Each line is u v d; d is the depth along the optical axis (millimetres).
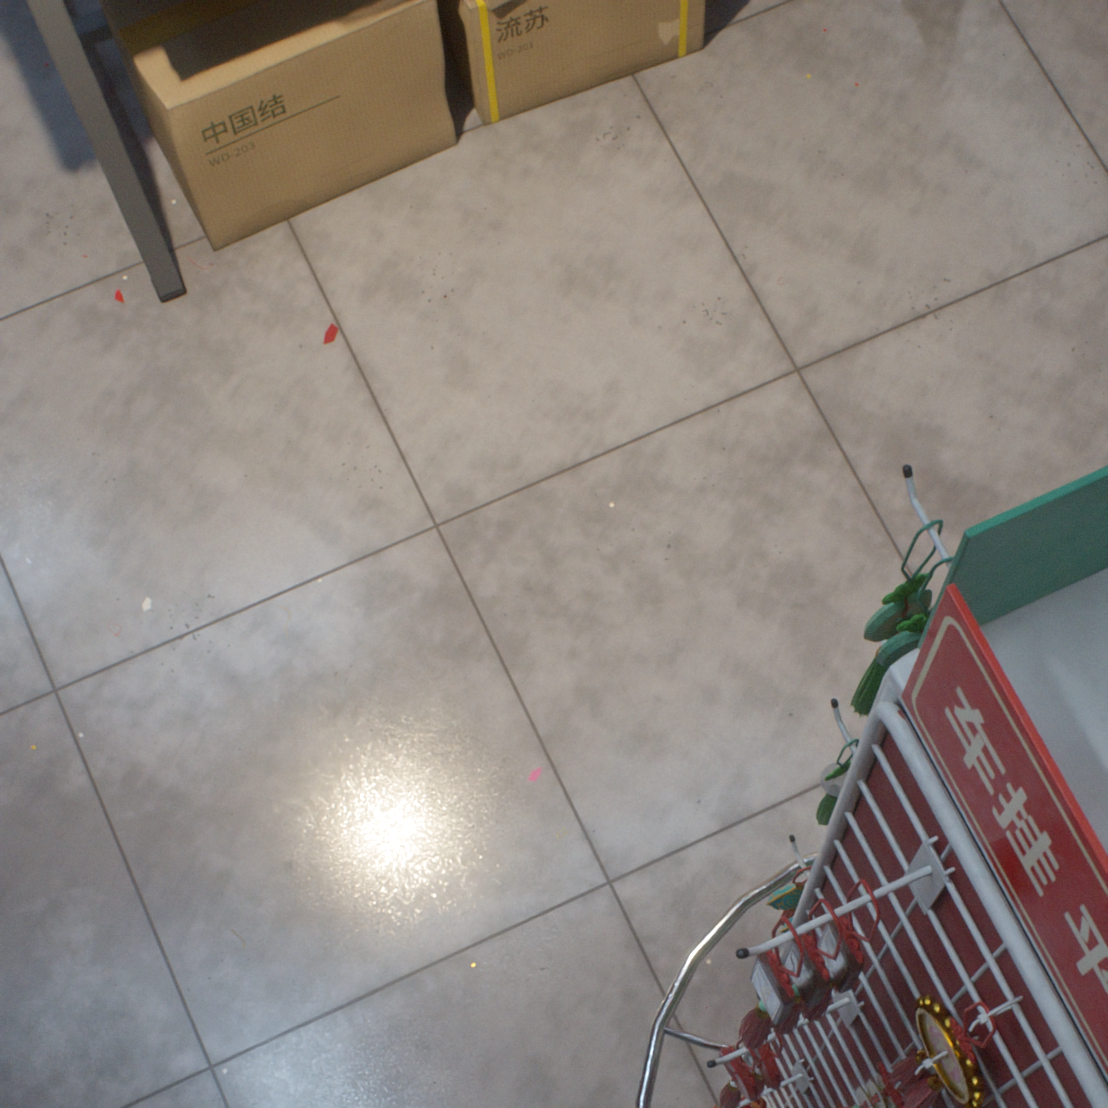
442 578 2445
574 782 2368
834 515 2474
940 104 2653
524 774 2371
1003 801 648
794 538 2464
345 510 2471
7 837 2343
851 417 2514
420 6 2341
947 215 2602
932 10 2697
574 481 2485
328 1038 2275
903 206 2606
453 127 2590
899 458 2497
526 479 2485
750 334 2548
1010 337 2549
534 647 2419
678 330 2549
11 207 2596
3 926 2311
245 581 2442
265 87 2336
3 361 2530
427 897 2325
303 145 2470
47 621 2425
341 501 2475
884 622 894
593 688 2404
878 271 2577
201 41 2317
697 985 2296
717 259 2580
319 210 2598
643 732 2387
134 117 2638
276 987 2292
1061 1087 730
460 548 2457
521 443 2500
